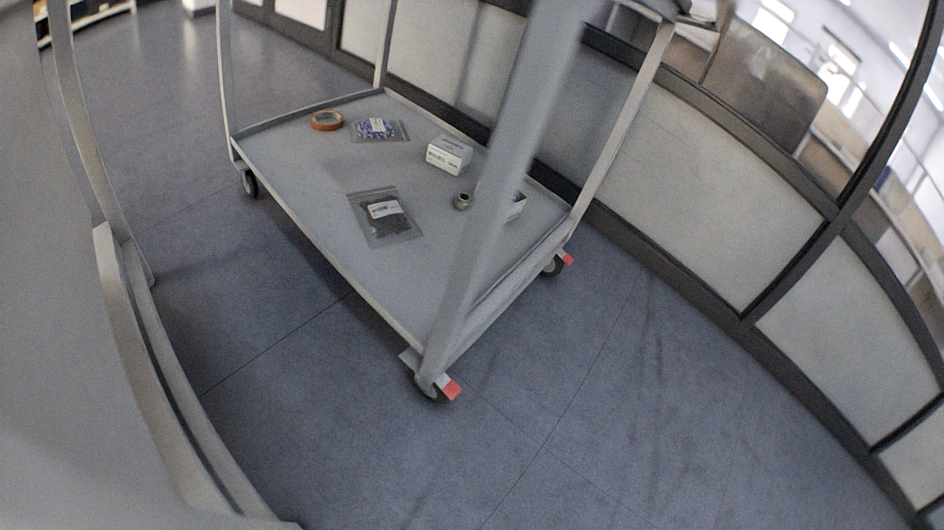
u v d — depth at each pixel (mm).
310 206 724
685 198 1009
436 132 1056
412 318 602
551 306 957
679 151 962
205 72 1480
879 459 551
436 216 795
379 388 692
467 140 1047
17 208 124
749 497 599
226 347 645
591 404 768
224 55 654
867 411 633
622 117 704
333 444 584
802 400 855
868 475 578
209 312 685
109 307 402
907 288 825
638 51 899
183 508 134
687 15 486
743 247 923
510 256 763
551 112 1199
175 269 723
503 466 629
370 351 746
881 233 950
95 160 410
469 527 527
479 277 409
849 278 659
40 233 166
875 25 1626
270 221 921
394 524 504
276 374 646
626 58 917
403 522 511
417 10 1342
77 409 127
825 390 792
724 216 937
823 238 685
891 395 535
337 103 1050
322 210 725
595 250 1171
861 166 541
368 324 791
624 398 794
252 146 818
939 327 660
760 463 678
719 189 917
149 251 726
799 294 816
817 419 810
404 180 858
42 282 147
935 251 800
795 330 856
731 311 1007
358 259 661
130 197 818
